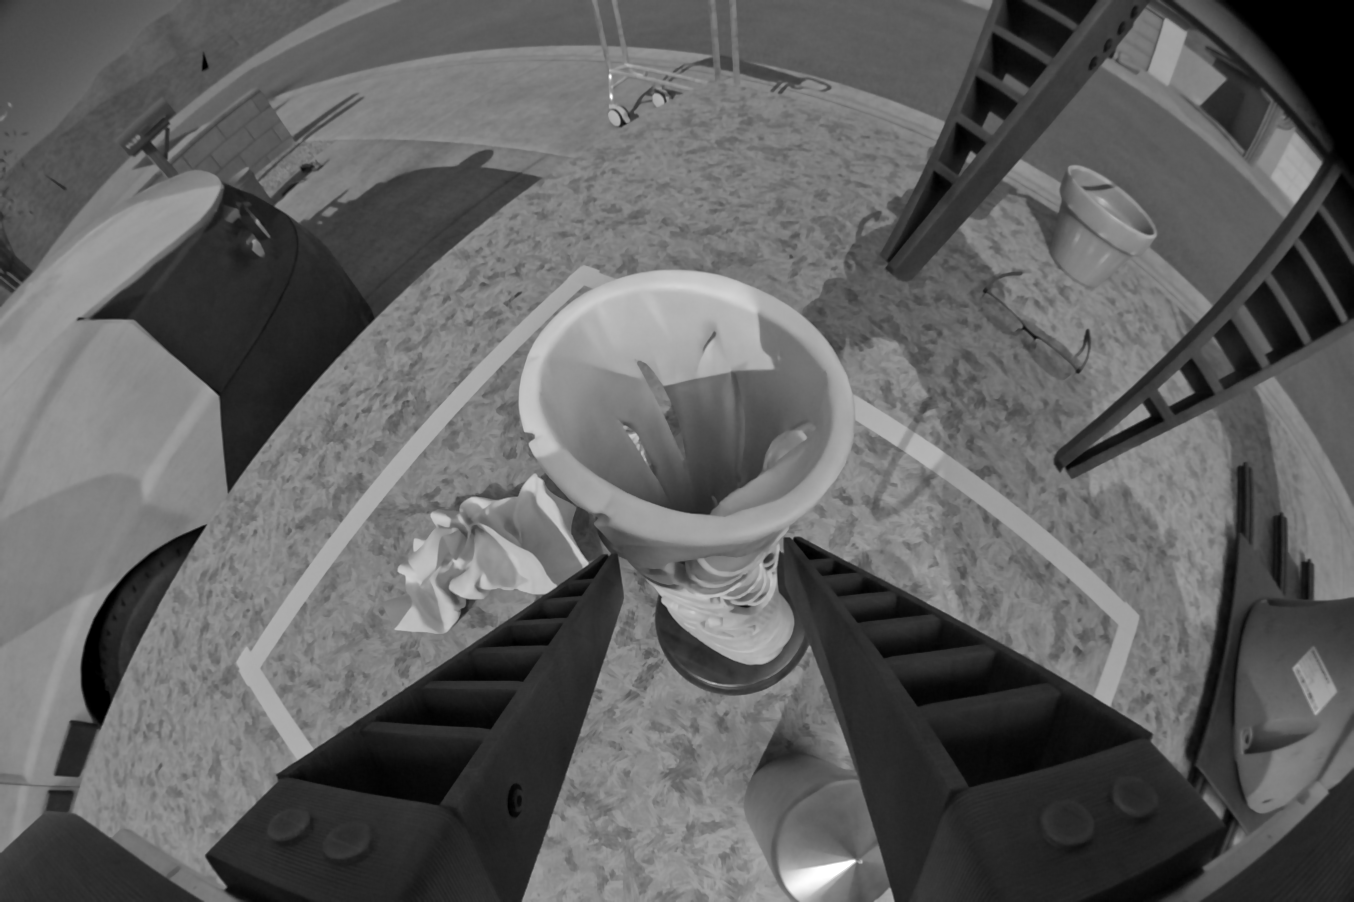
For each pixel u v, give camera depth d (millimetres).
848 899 171
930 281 413
